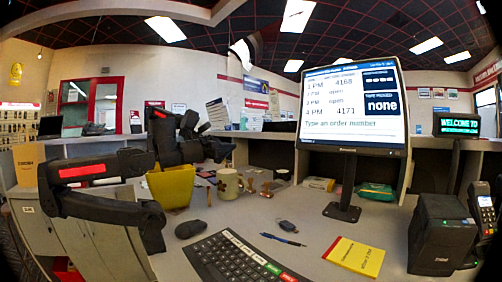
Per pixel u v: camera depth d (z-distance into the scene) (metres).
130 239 0.676
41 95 1.417
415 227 0.173
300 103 0.541
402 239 0.209
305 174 0.826
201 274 0.228
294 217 0.469
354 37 2.913
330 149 0.426
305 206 0.536
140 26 2.438
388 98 0.305
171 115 0.656
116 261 0.555
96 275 0.409
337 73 0.442
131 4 1.029
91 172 0.200
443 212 0.101
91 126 0.884
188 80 4.138
